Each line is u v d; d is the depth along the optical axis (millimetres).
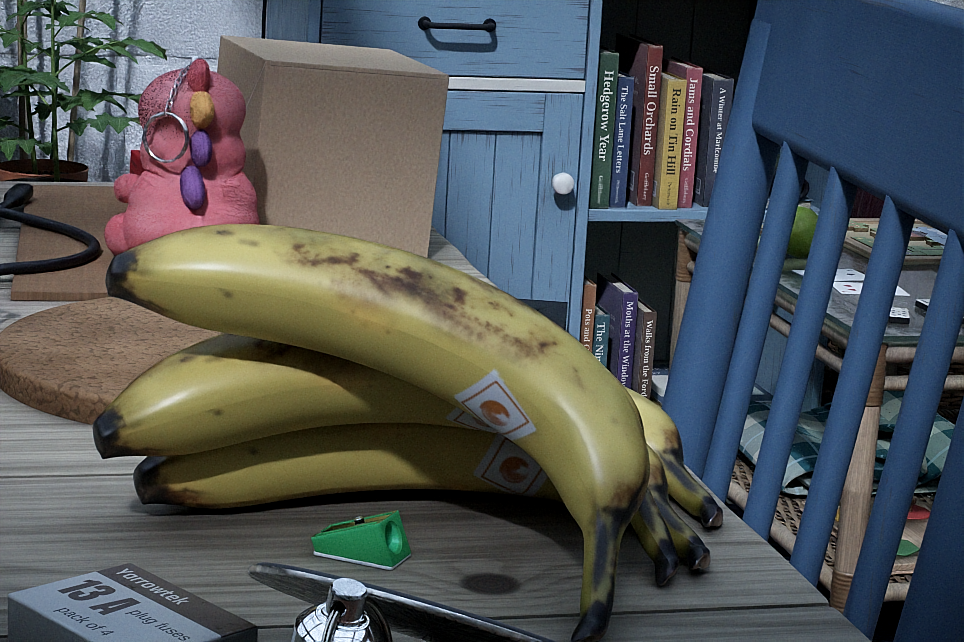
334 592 478
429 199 1089
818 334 916
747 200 1027
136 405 646
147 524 674
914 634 733
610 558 611
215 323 636
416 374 639
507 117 2985
